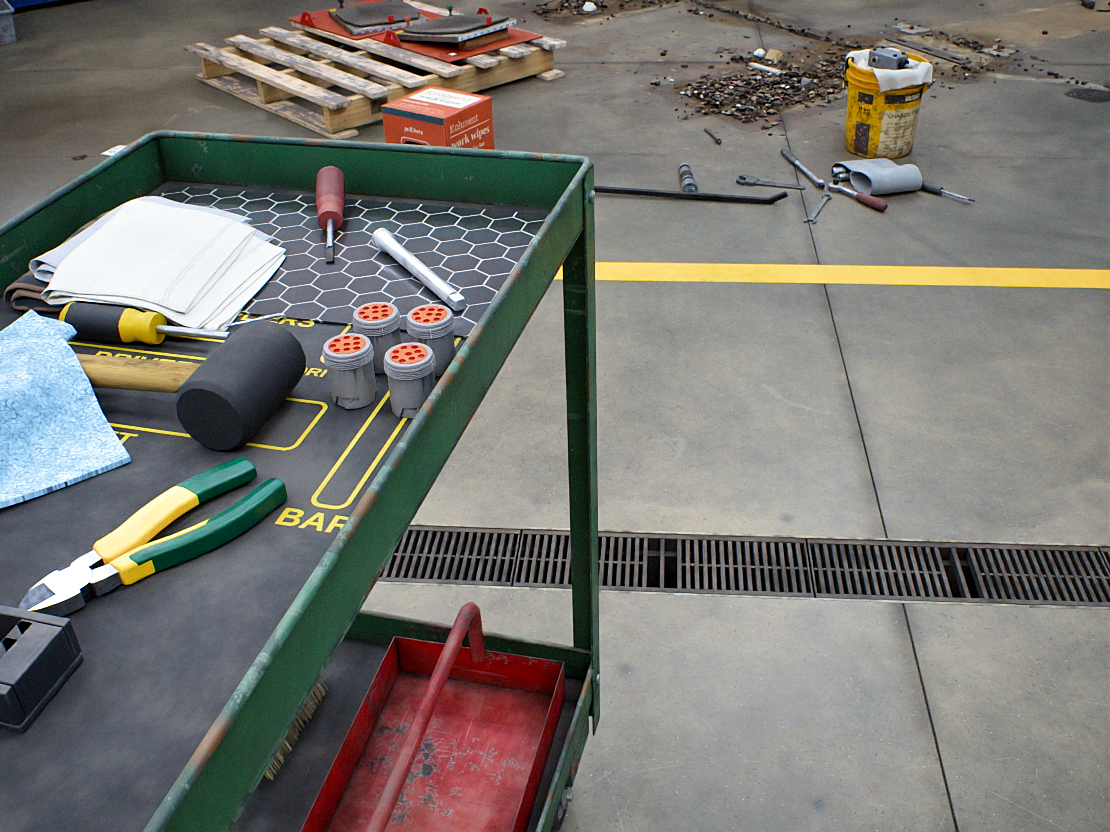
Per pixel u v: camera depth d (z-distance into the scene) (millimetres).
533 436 2210
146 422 767
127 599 616
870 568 1855
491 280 925
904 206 3096
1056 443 2131
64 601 598
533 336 2546
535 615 1787
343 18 4400
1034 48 4369
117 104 4135
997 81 4022
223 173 1130
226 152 1115
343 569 583
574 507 1254
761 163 3400
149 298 864
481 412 2289
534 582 1878
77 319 851
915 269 2767
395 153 1065
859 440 2162
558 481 2084
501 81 4096
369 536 612
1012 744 1537
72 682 565
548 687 1374
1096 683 1623
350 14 4451
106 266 895
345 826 1229
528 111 3882
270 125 3857
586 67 4305
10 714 528
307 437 745
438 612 1800
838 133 3603
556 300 2690
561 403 2307
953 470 2071
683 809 1470
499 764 1295
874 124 3340
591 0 5122
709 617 1770
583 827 1452
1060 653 1676
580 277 1089
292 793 1271
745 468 2098
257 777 513
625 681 1663
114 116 4015
